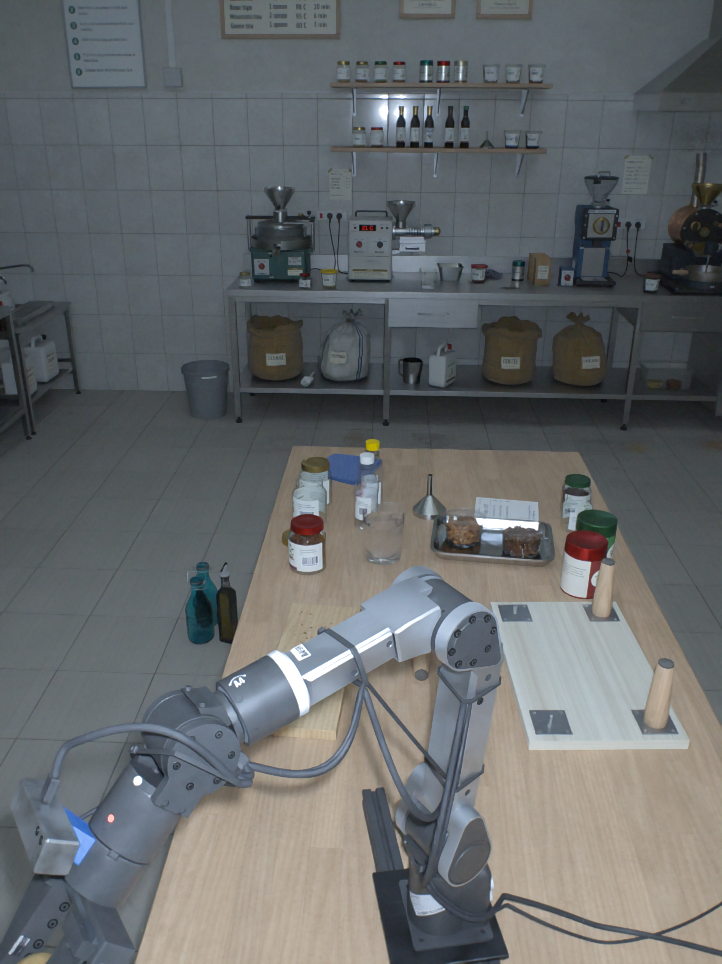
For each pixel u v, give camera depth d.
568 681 1.358
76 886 0.607
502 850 1.070
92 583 3.301
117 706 2.627
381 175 4.902
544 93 4.680
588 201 4.910
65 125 4.862
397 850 1.033
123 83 4.749
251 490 4.104
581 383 4.887
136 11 4.594
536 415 5.116
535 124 4.750
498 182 4.889
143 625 3.037
